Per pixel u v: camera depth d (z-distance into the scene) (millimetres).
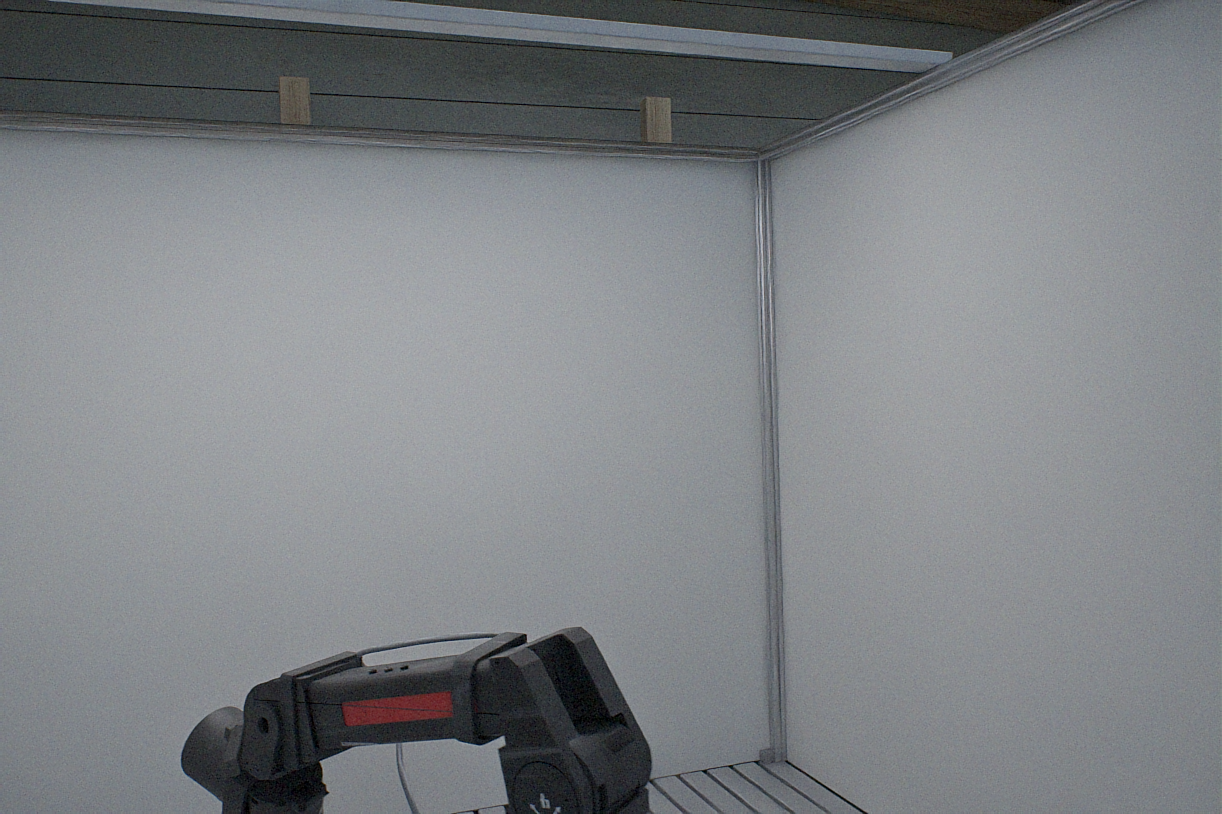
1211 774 949
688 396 1639
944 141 1259
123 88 1894
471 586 1527
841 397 1495
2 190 1310
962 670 1270
